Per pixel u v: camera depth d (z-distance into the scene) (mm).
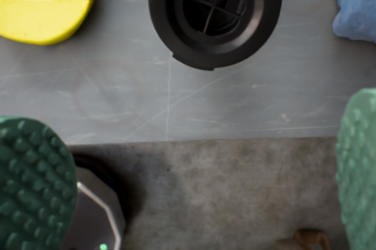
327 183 1345
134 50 208
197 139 228
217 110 225
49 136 73
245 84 223
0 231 57
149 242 1301
